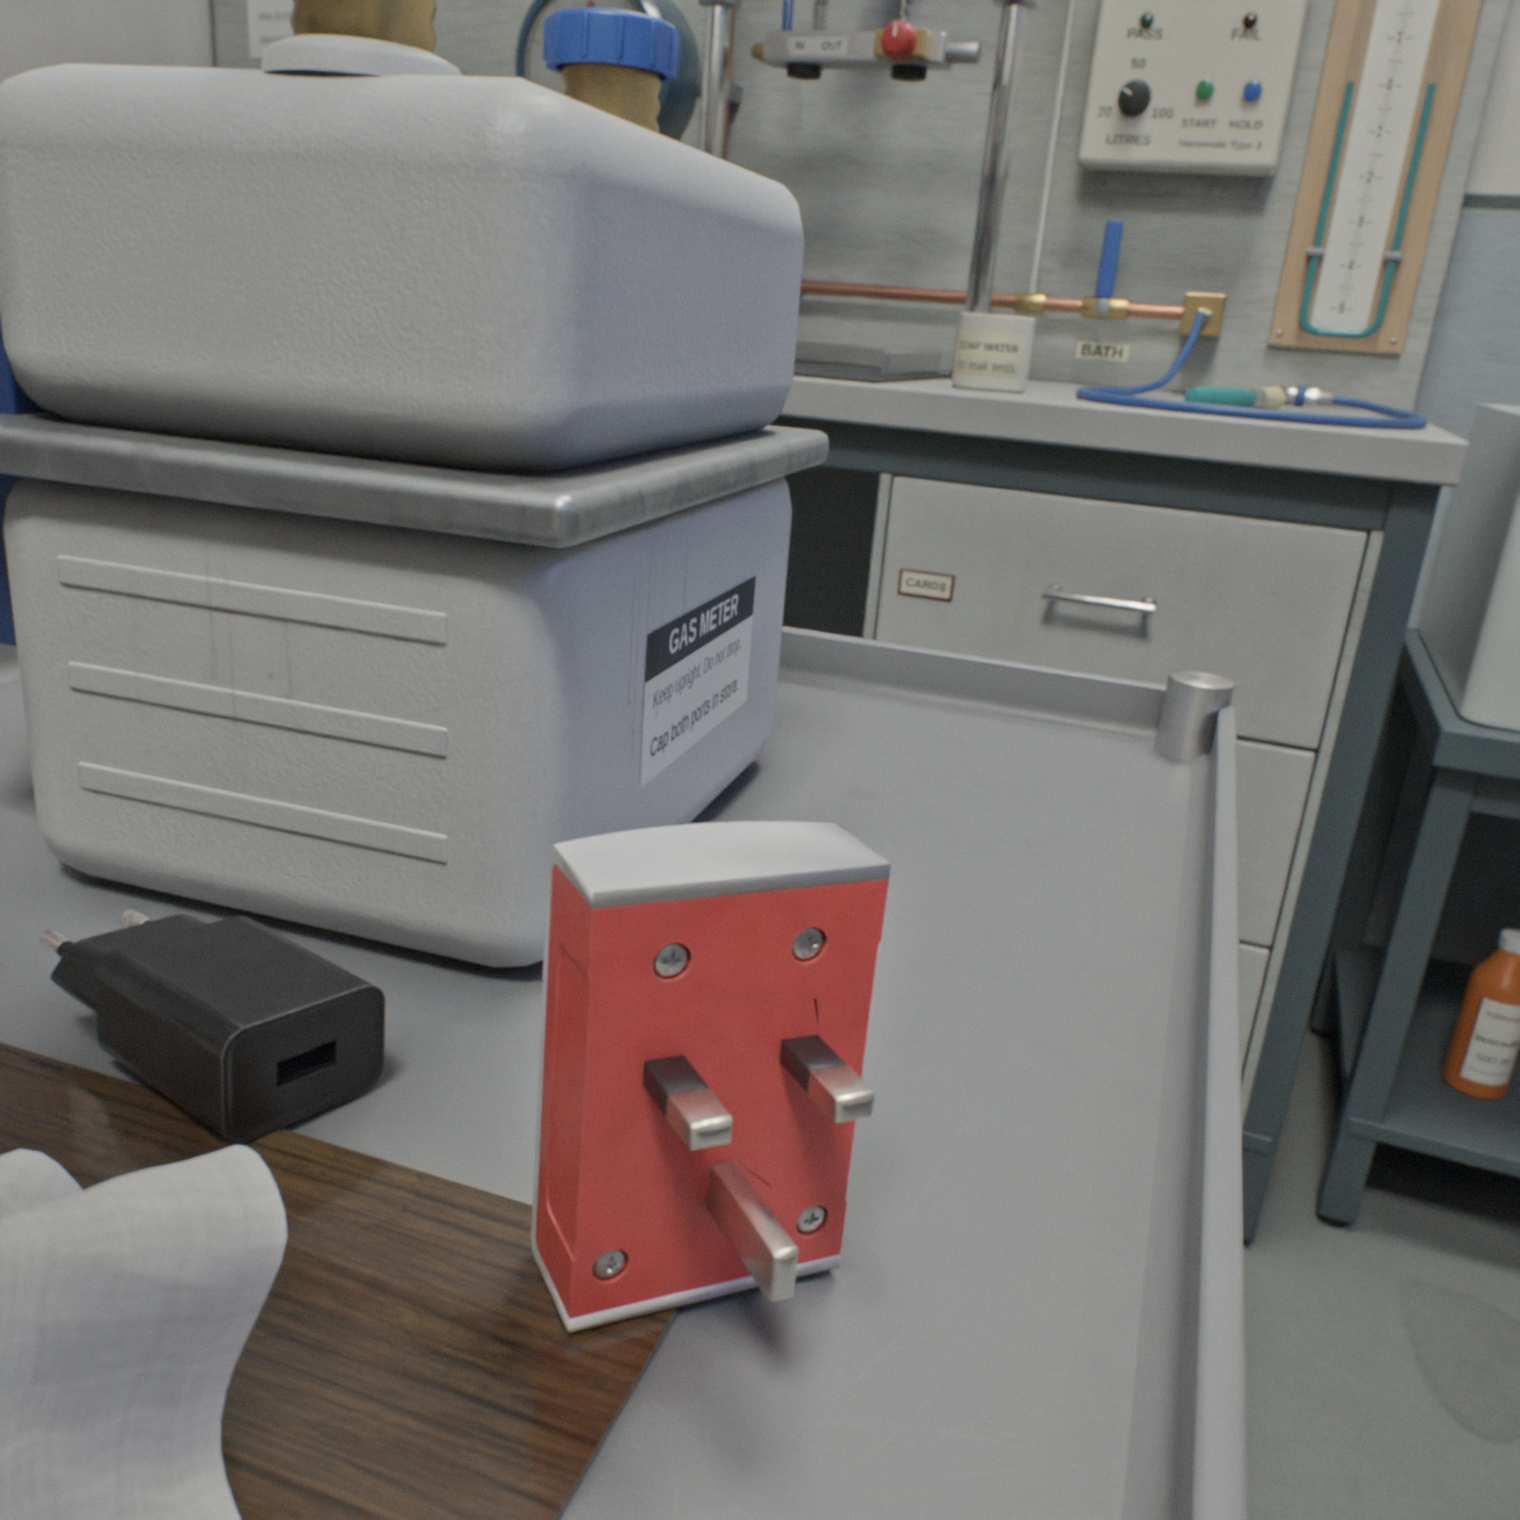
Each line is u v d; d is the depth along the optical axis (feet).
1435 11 5.059
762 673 1.398
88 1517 0.479
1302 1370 4.315
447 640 0.897
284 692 0.951
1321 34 5.247
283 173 0.840
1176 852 1.354
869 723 1.706
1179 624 4.309
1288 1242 4.932
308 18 0.858
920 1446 0.612
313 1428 0.589
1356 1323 4.545
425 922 0.978
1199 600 4.264
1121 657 4.408
